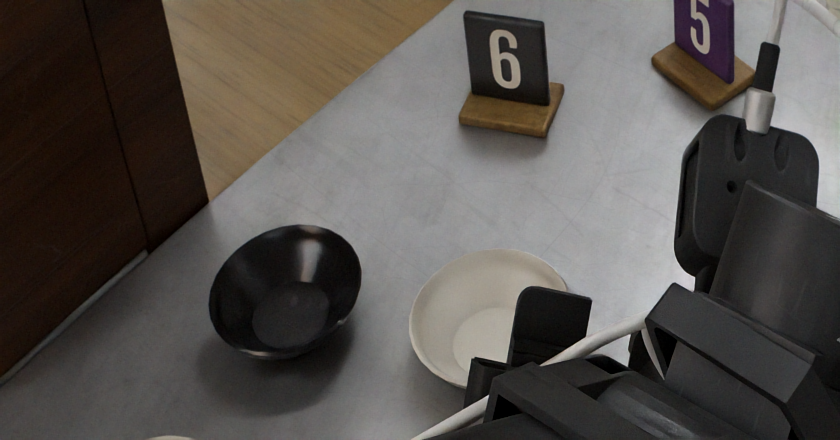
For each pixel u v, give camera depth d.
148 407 0.884
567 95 1.027
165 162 0.942
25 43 0.818
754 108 0.580
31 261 0.885
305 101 1.213
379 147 1.005
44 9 0.819
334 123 1.021
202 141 1.191
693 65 1.030
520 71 0.996
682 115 1.012
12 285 0.879
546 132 1.002
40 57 0.831
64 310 0.921
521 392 0.439
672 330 0.500
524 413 0.438
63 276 0.910
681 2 1.013
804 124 1.004
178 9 1.295
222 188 1.158
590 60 1.048
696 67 1.029
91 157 0.892
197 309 0.927
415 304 0.887
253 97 1.219
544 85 0.998
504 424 0.425
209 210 0.978
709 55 1.017
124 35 0.875
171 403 0.885
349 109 1.028
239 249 0.919
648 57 1.048
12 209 0.857
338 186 0.985
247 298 0.916
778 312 0.504
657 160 0.988
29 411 0.885
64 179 0.881
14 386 0.897
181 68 1.247
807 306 0.502
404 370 0.893
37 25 0.820
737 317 0.502
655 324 0.503
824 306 0.502
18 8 0.804
